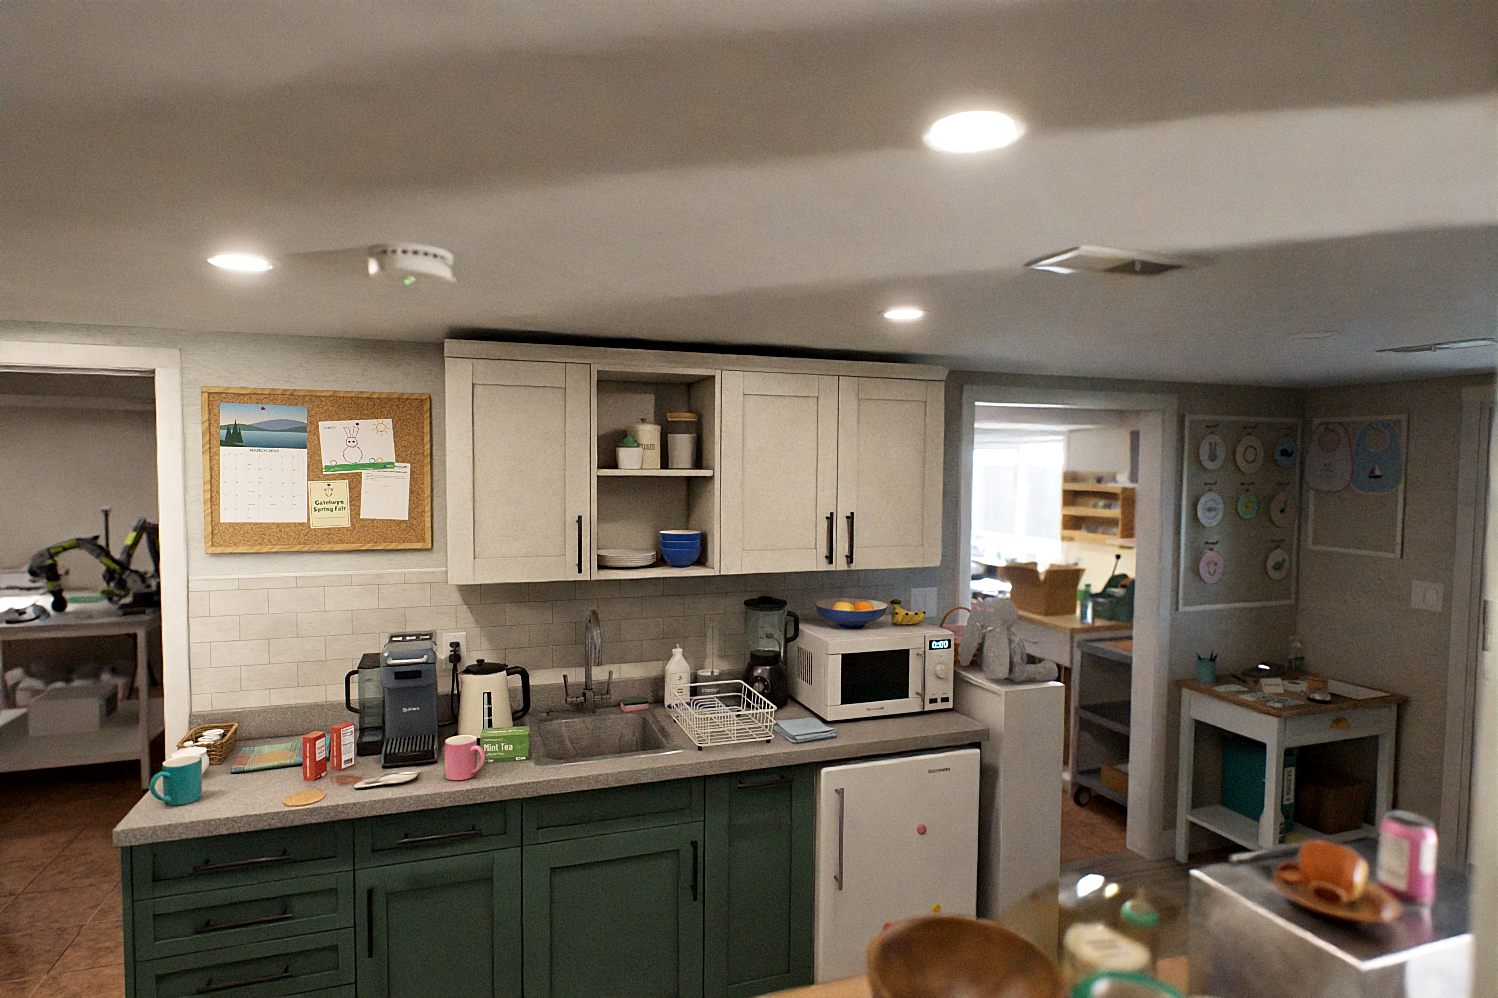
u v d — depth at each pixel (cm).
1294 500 381.2
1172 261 146.8
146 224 130.9
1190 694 361.7
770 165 102.6
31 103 86.4
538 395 239.5
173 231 134.8
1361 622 363.8
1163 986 95.6
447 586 263.8
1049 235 132.7
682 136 93.7
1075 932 134.1
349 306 199.7
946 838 258.8
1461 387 327.0
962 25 69.5
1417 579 342.5
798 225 128.3
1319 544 379.8
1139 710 372.2
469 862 214.8
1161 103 84.1
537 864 220.7
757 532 264.2
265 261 152.9
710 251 144.6
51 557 441.6
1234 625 378.9
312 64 77.3
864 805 248.5
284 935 201.2
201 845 194.3
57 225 131.9
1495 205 115.7
